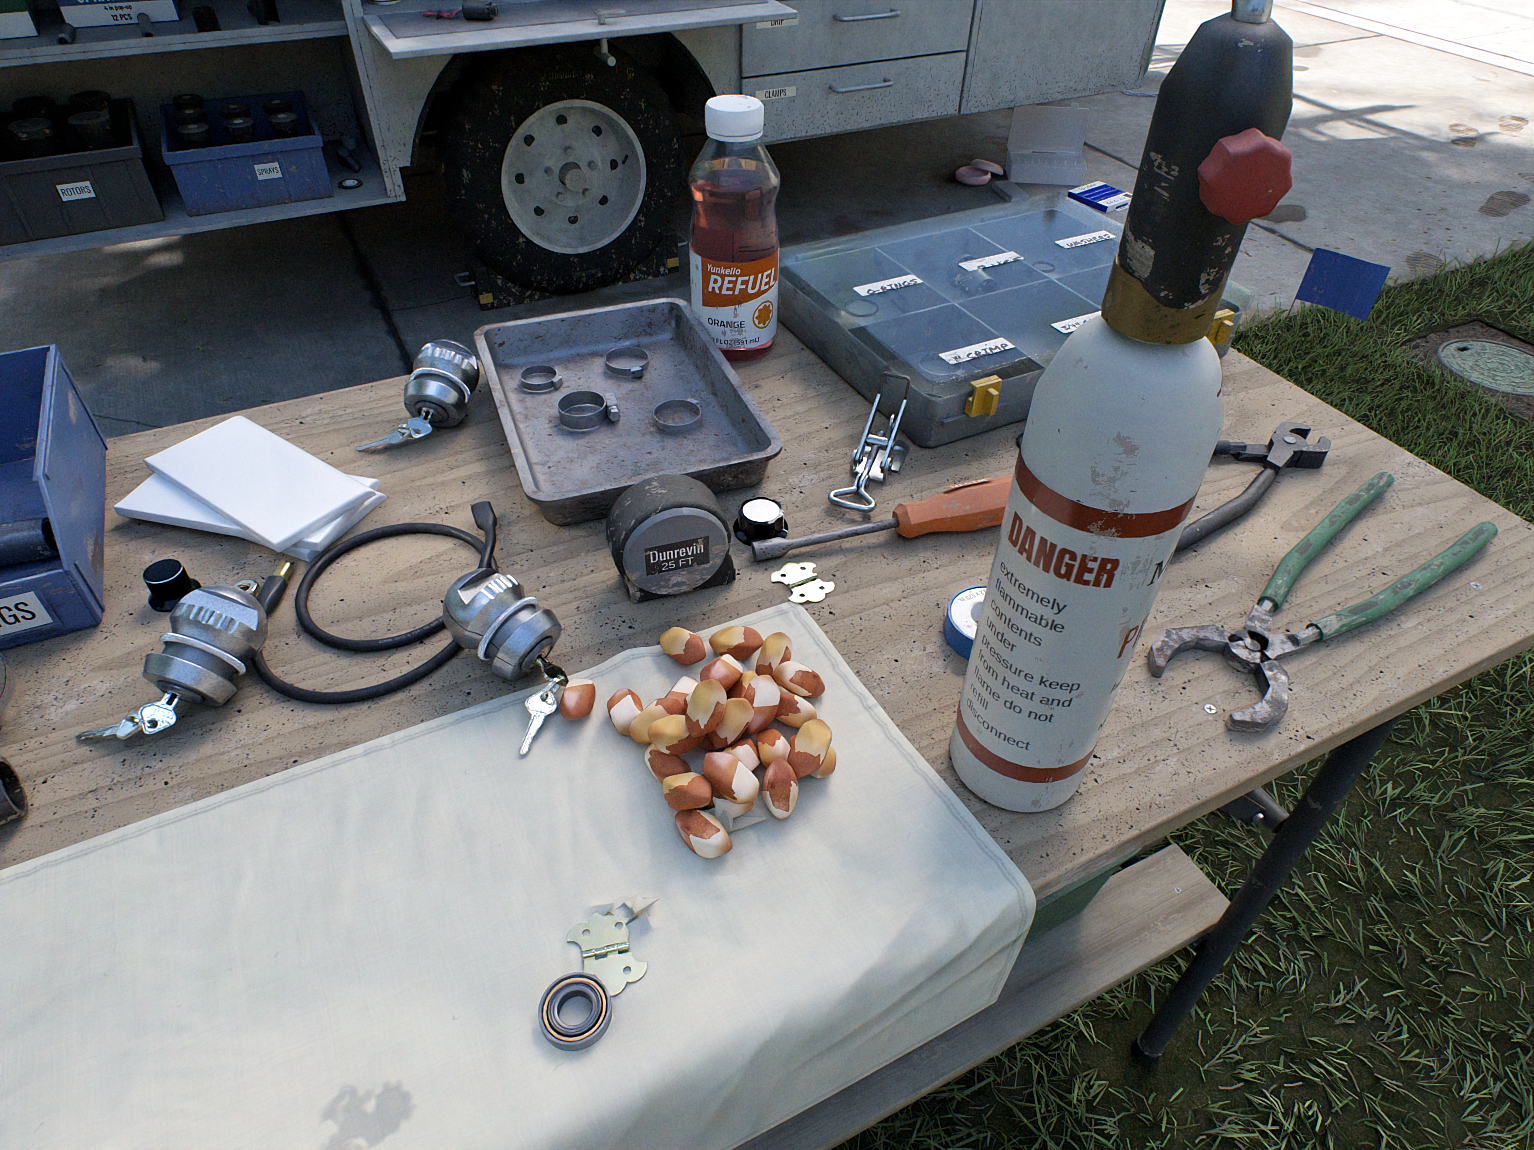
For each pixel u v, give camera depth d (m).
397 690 0.553
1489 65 4.371
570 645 0.581
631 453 0.725
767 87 2.333
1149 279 0.321
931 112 2.582
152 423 2.049
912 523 0.645
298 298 2.479
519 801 0.498
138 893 0.456
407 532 0.653
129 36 1.849
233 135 1.993
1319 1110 1.088
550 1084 0.395
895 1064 0.859
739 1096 0.432
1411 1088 1.108
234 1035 0.409
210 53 2.155
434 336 2.348
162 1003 0.418
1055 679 0.428
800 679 0.539
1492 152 3.497
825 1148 0.813
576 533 0.659
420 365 0.731
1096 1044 1.137
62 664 0.562
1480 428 2.107
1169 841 1.343
